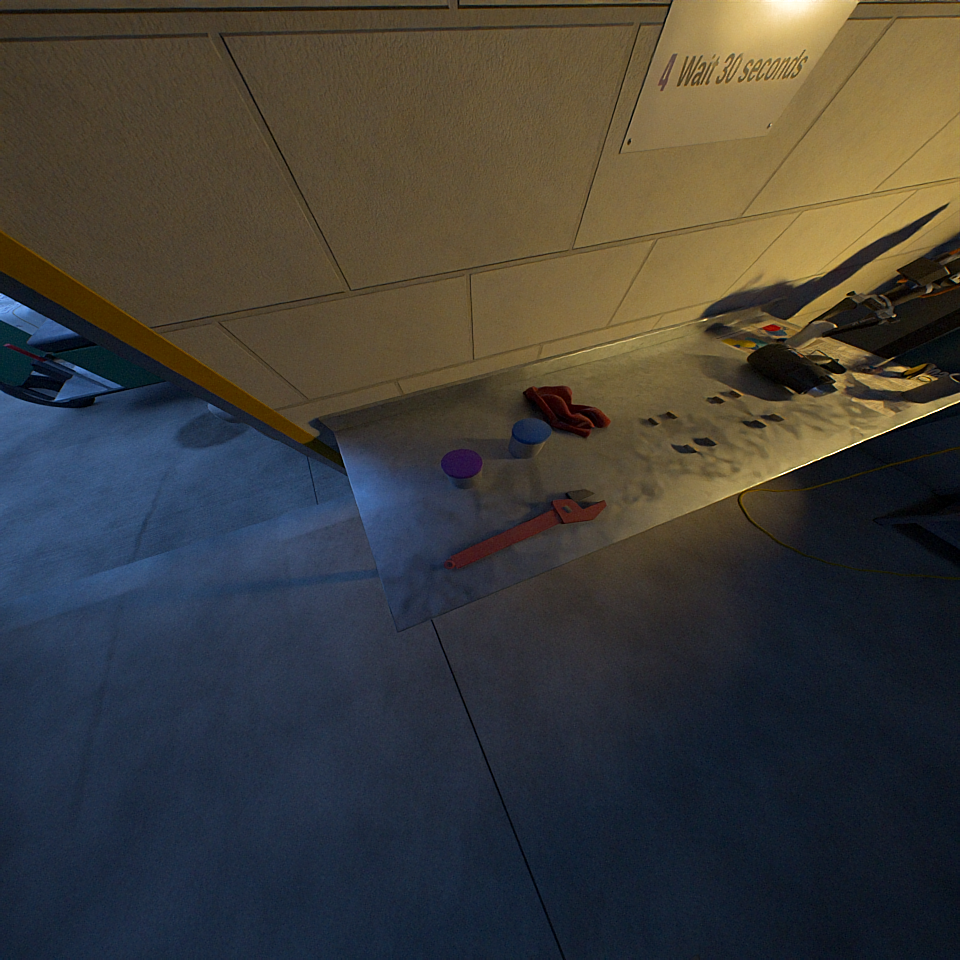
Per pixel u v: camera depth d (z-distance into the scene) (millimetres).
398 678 985
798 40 278
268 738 905
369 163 254
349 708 942
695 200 406
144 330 312
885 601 1064
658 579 1145
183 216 244
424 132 248
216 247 271
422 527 464
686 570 1161
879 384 626
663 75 267
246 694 976
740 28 256
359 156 248
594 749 859
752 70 288
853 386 625
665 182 366
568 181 325
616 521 456
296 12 179
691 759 838
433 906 704
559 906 697
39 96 175
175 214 241
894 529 1228
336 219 283
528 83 243
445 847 759
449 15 199
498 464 536
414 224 311
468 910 699
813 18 267
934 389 556
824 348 715
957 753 823
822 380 562
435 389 597
